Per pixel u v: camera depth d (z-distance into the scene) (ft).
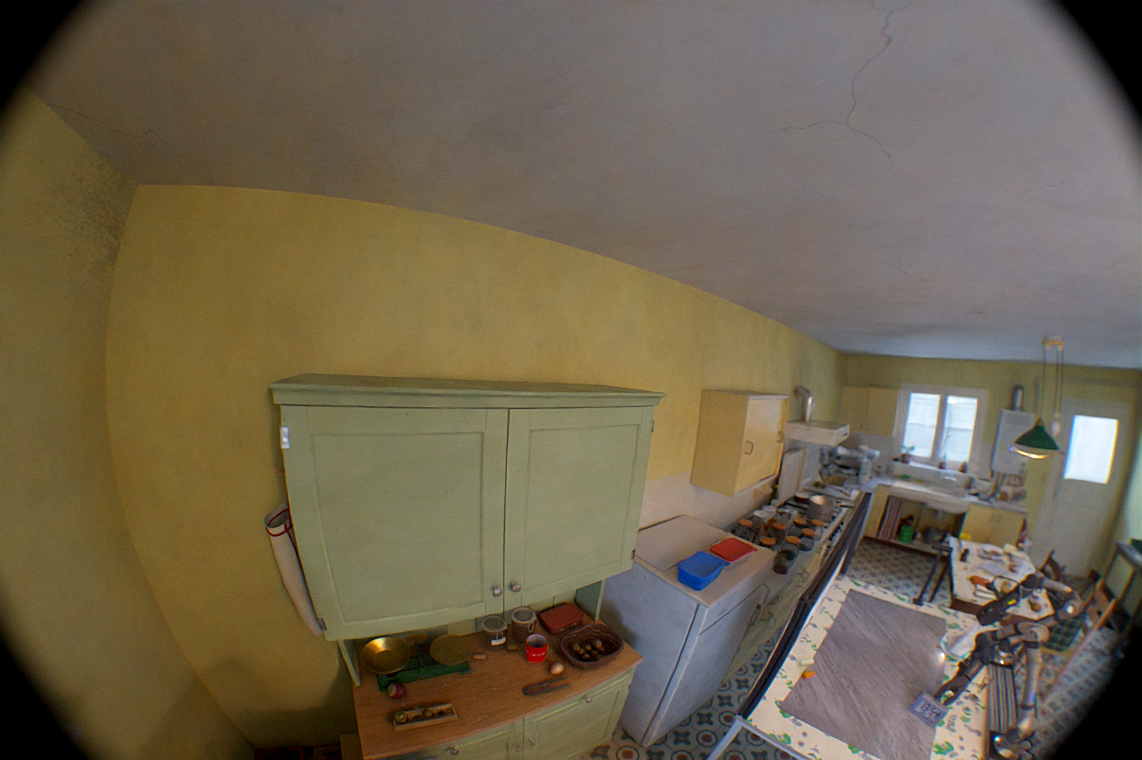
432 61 1.060
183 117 0.848
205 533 1.833
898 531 8.760
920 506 8.628
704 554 3.633
